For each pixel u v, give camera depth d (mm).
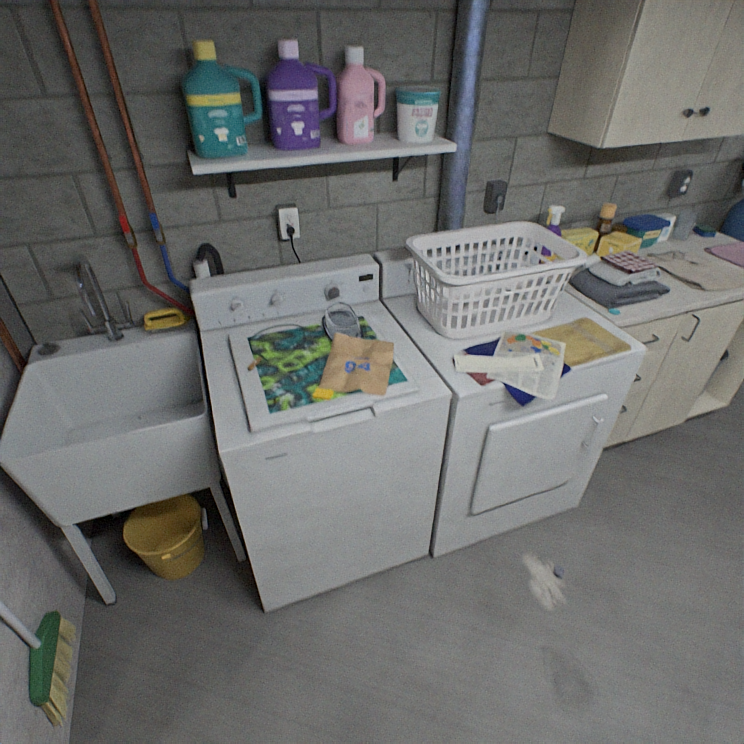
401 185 1854
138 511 1871
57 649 1481
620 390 1708
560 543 2031
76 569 1813
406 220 1951
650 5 1462
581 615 1790
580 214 2263
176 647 1693
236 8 1364
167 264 1655
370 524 1672
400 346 1606
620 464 2386
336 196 1787
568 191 2159
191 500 1914
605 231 2189
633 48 1524
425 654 1679
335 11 1452
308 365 1483
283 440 1277
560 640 1719
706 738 1492
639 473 2341
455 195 1850
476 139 1857
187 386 1872
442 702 1563
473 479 1704
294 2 1402
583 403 1627
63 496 1409
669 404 2321
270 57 1461
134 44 1330
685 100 1712
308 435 1303
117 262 1648
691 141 2245
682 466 2378
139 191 1545
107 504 1494
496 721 1523
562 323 1730
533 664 1655
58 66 1300
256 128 1560
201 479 1575
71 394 1722
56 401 1712
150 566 1821
